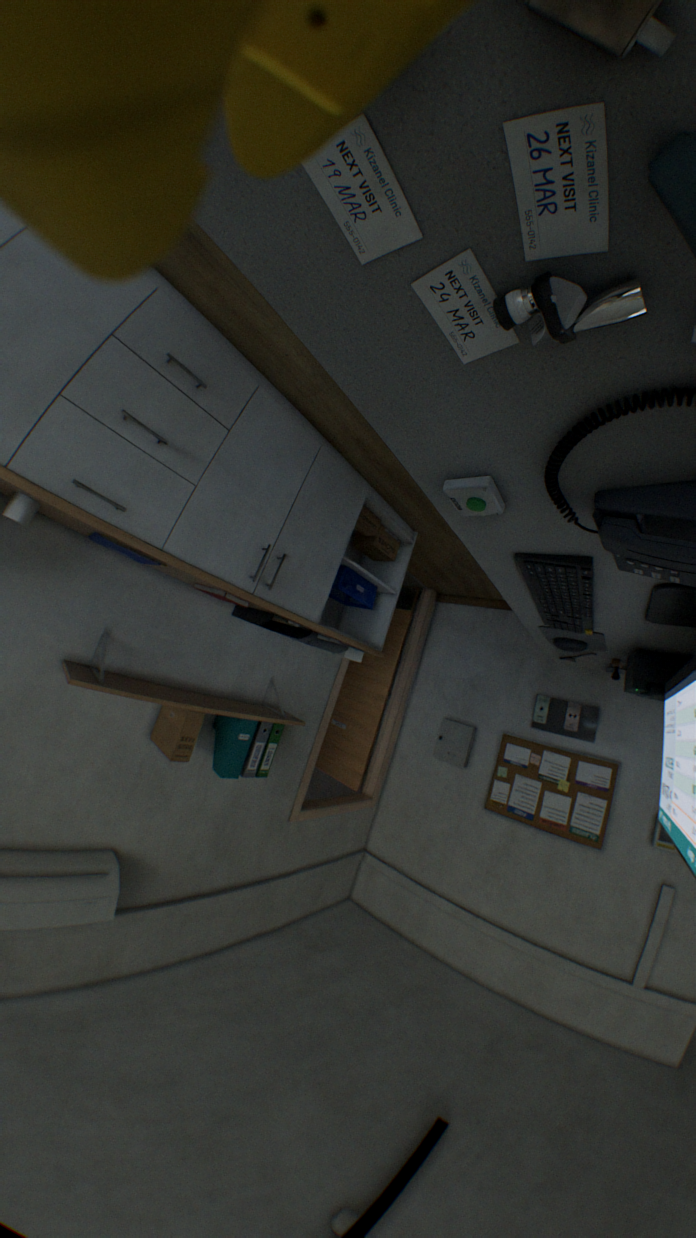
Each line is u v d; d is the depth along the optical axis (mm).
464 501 474
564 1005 1505
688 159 80
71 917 881
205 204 199
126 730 1314
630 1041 1189
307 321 292
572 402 292
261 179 179
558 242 176
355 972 1739
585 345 238
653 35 59
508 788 2430
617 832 1926
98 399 848
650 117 97
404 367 316
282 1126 646
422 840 2570
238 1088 770
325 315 282
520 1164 537
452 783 2677
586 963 1598
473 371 297
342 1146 605
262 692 1915
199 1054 874
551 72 95
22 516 775
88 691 1195
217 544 1212
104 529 894
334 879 2455
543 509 464
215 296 1017
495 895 2107
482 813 2447
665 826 538
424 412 366
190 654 1568
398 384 339
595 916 1731
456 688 3046
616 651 1020
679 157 85
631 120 102
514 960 1812
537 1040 1309
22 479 708
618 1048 1192
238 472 1261
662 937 1465
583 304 195
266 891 1862
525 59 92
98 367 833
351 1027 1286
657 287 178
